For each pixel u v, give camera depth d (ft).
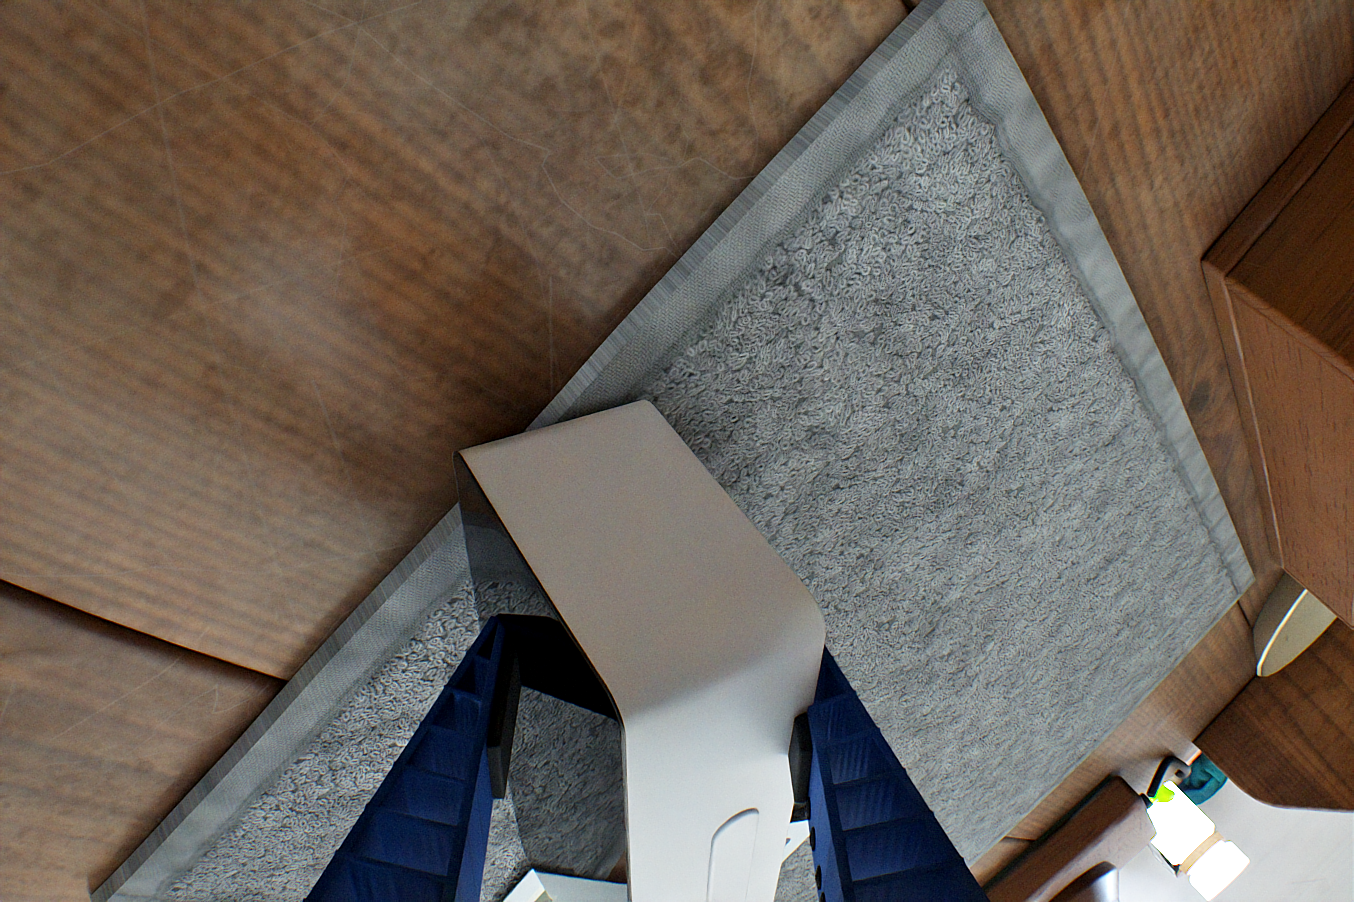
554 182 0.553
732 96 0.584
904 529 0.889
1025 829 1.741
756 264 0.639
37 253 0.426
